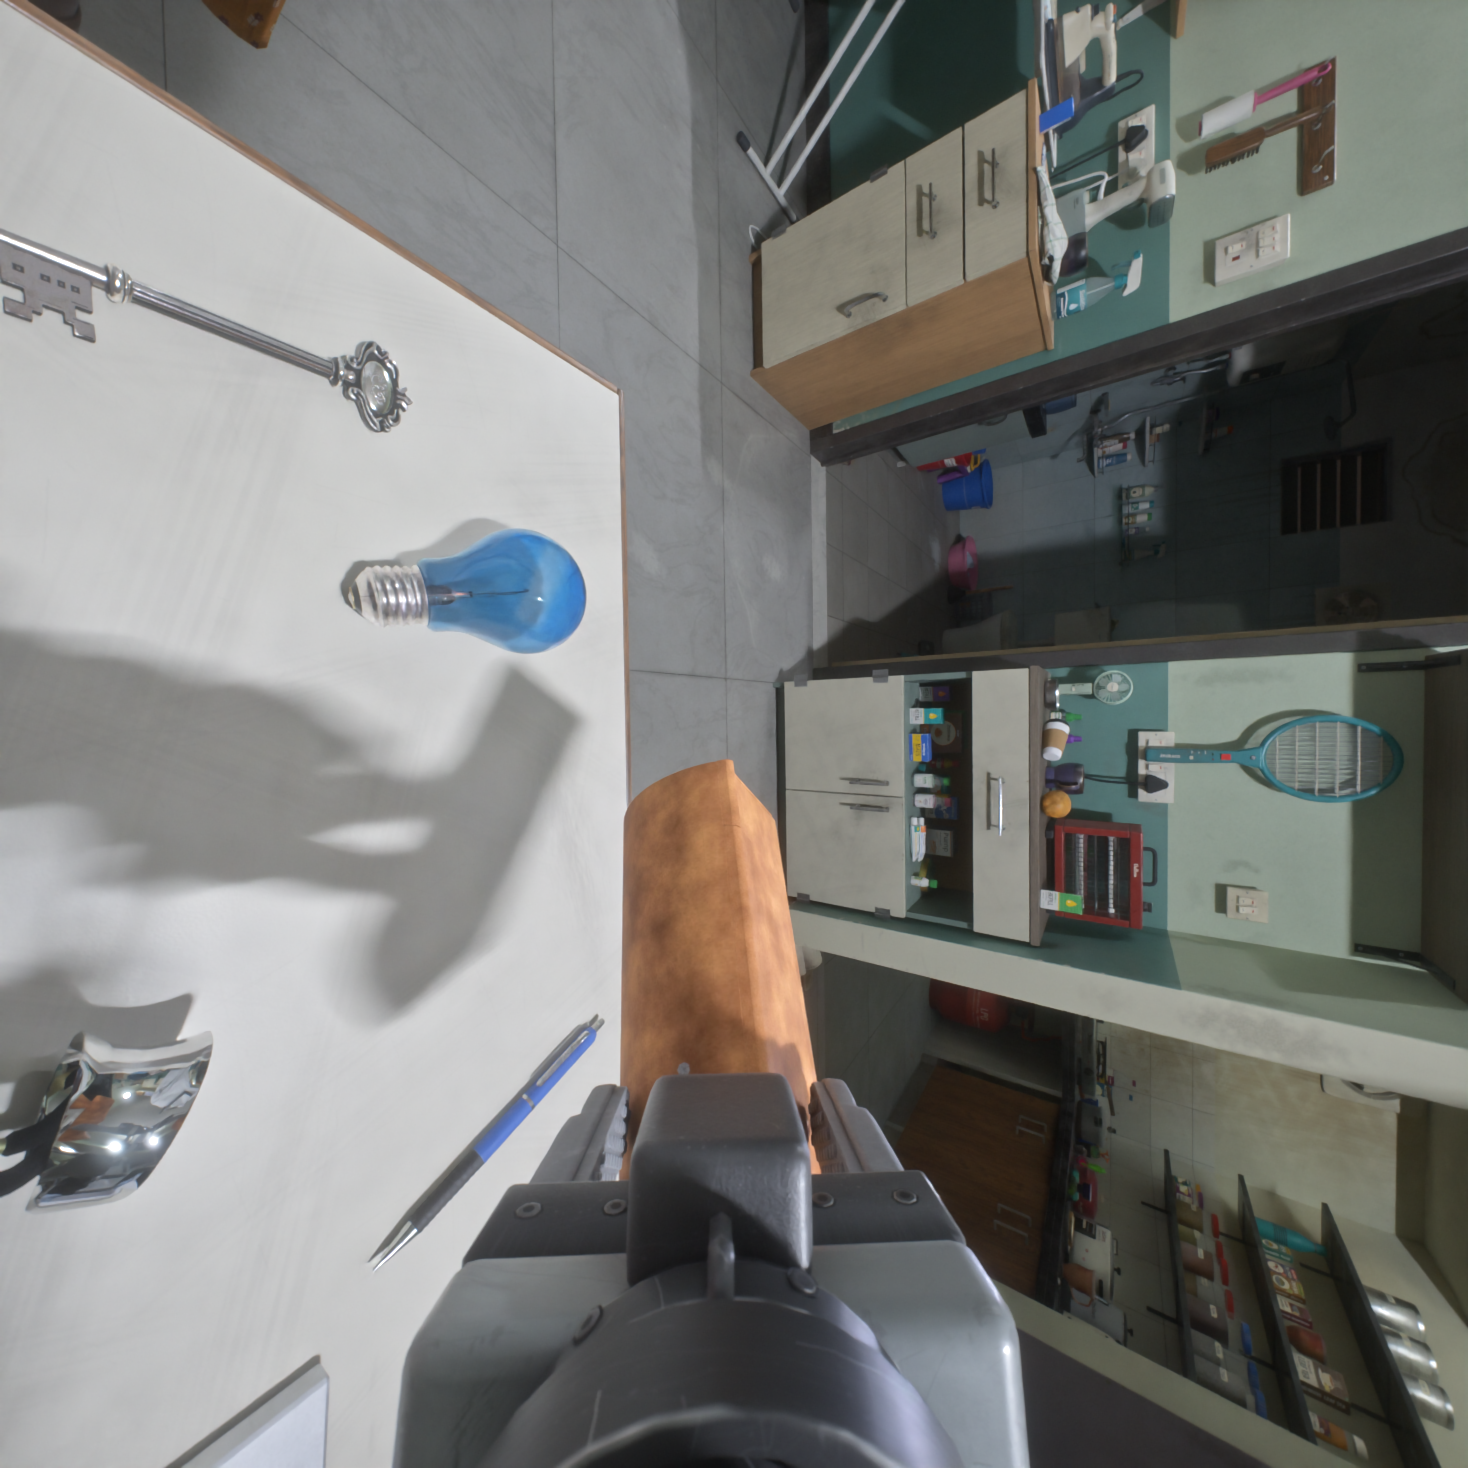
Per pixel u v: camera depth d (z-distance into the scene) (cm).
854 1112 14.2
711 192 165.8
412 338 26.3
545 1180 11.3
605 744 36.3
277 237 22.1
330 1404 23.6
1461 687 117.5
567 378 33.8
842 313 162.8
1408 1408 189.0
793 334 172.0
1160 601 361.5
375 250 25.0
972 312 155.8
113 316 18.5
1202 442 338.4
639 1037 17.2
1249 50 145.6
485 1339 6.7
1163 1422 164.2
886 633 292.8
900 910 170.0
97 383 18.2
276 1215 22.1
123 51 67.6
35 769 17.1
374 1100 25.0
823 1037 229.9
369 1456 24.8
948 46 187.1
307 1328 22.9
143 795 19.0
